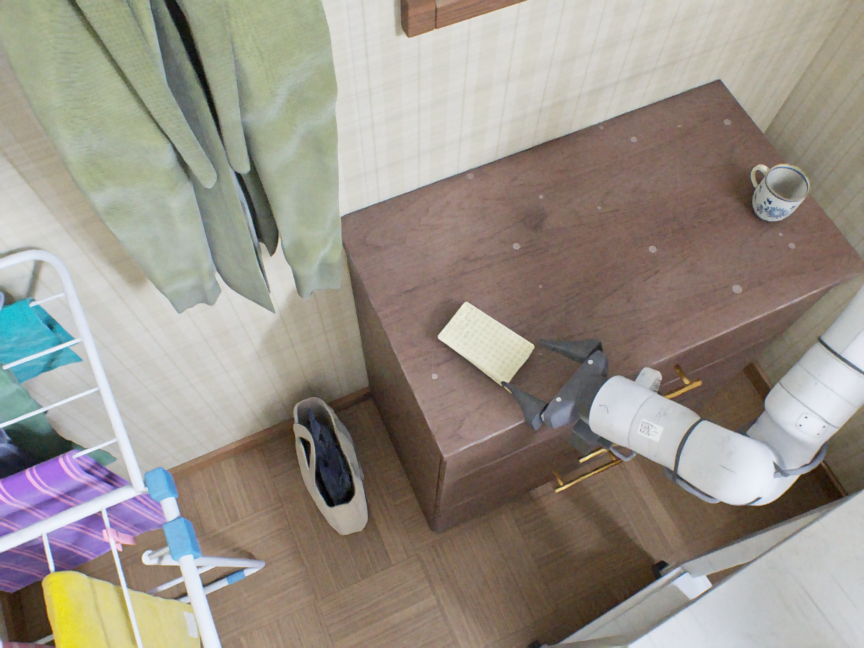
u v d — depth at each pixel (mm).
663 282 1073
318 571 1652
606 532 1706
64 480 826
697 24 1083
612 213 1120
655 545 1697
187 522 827
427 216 1109
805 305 1191
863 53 1225
